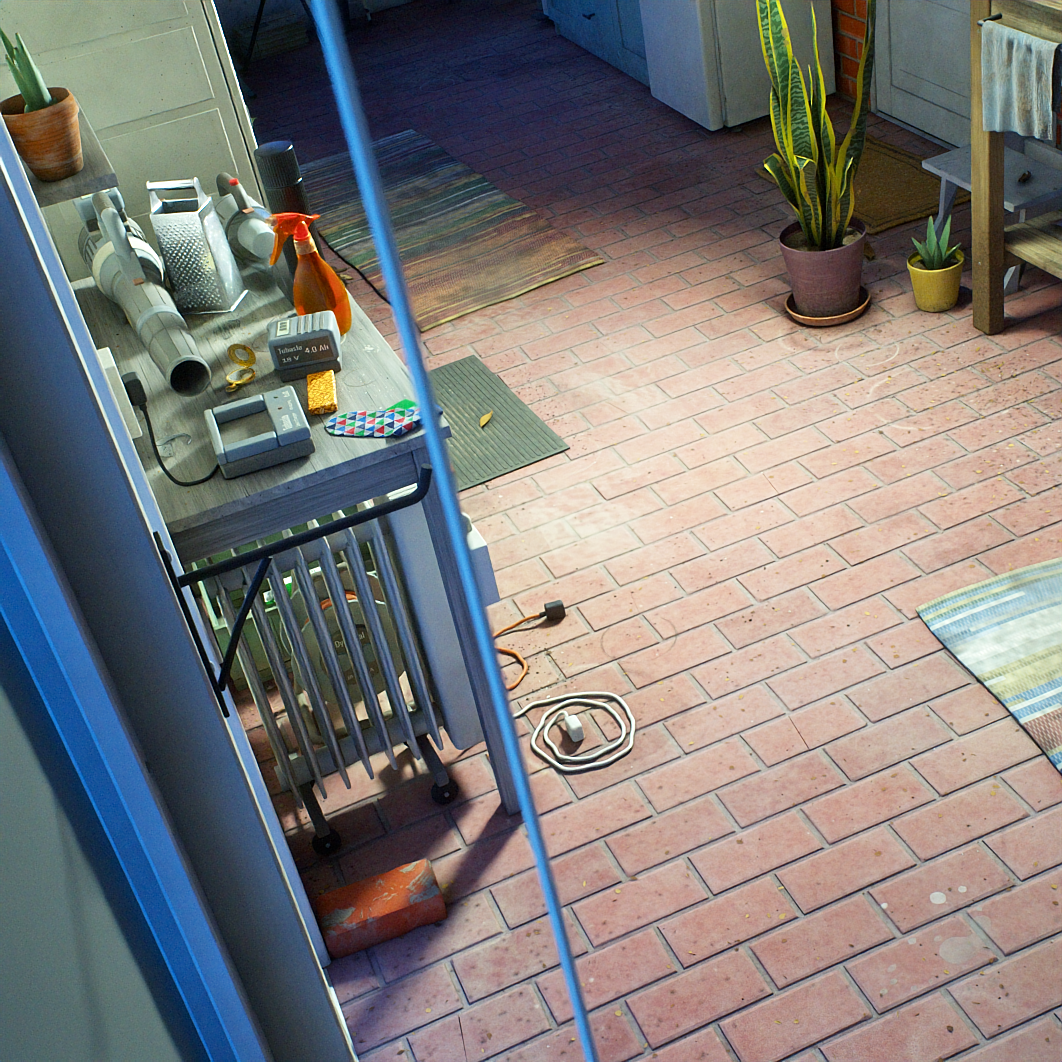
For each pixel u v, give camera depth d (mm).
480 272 4653
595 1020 2367
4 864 631
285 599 2491
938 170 4092
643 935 2482
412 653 2646
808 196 3879
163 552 963
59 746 932
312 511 2309
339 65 194
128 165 2984
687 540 3347
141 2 2857
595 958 2462
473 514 3576
